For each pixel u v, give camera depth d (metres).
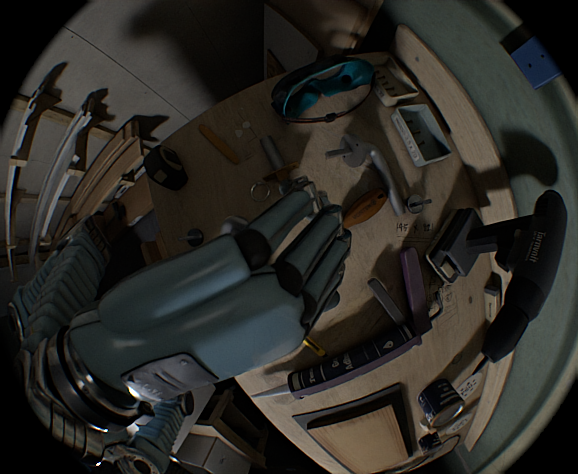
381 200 0.257
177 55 0.530
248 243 0.068
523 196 0.154
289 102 0.281
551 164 0.072
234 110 0.297
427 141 0.268
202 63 0.667
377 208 0.260
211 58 0.662
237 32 0.557
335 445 0.294
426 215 0.280
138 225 1.308
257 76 0.955
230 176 0.303
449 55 0.150
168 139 0.311
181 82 0.719
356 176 0.287
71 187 0.736
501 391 0.184
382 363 0.242
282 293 0.075
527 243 0.096
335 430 0.290
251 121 0.296
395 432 0.280
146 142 0.999
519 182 0.154
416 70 0.237
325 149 0.289
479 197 0.257
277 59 0.565
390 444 0.282
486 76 0.113
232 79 0.894
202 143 0.305
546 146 0.070
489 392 0.236
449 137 0.265
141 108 0.710
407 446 0.300
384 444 0.283
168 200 0.316
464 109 0.193
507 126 0.132
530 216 0.106
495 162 0.184
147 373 0.051
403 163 0.279
